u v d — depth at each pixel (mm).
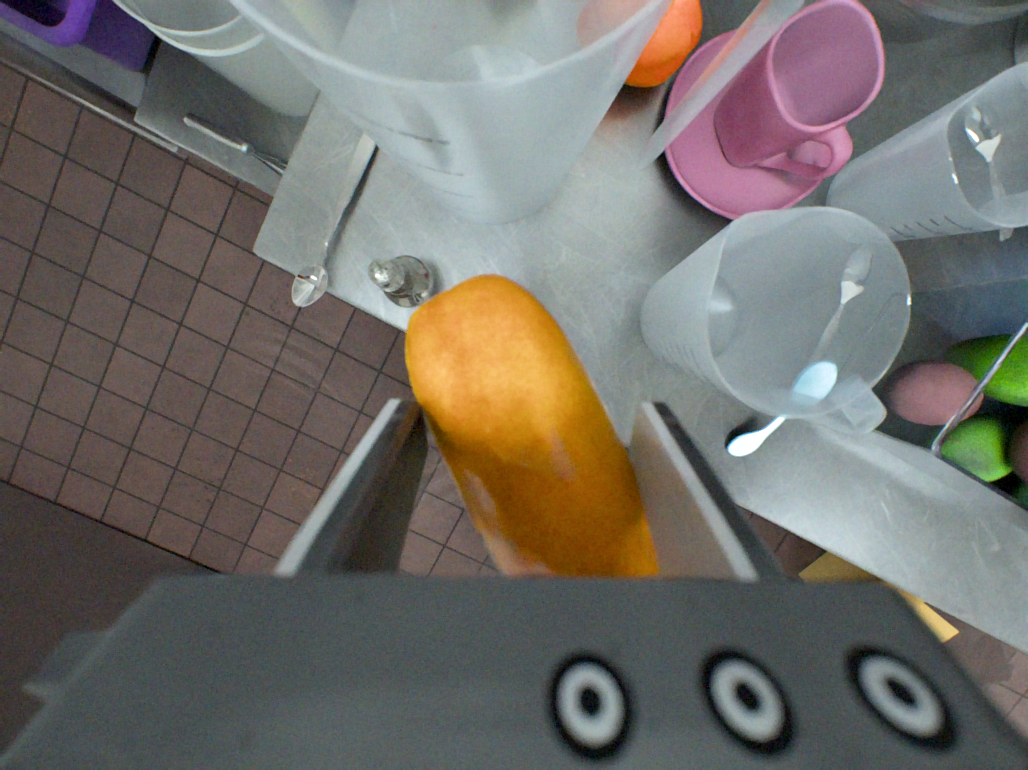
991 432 328
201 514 1314
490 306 107
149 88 739
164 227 1169
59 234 1165
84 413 1250
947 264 355
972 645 1481
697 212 342
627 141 331
